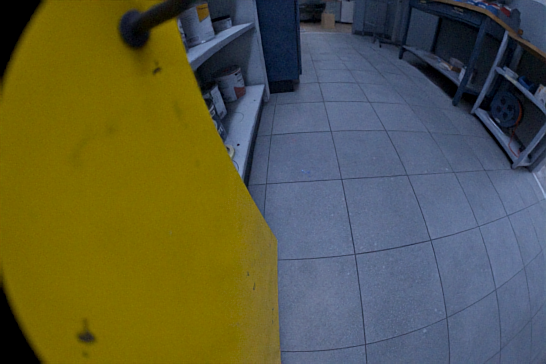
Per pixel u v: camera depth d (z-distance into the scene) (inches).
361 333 15.57
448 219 23.01
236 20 23.84
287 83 42.76
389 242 21.95
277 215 24.89
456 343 12.10
